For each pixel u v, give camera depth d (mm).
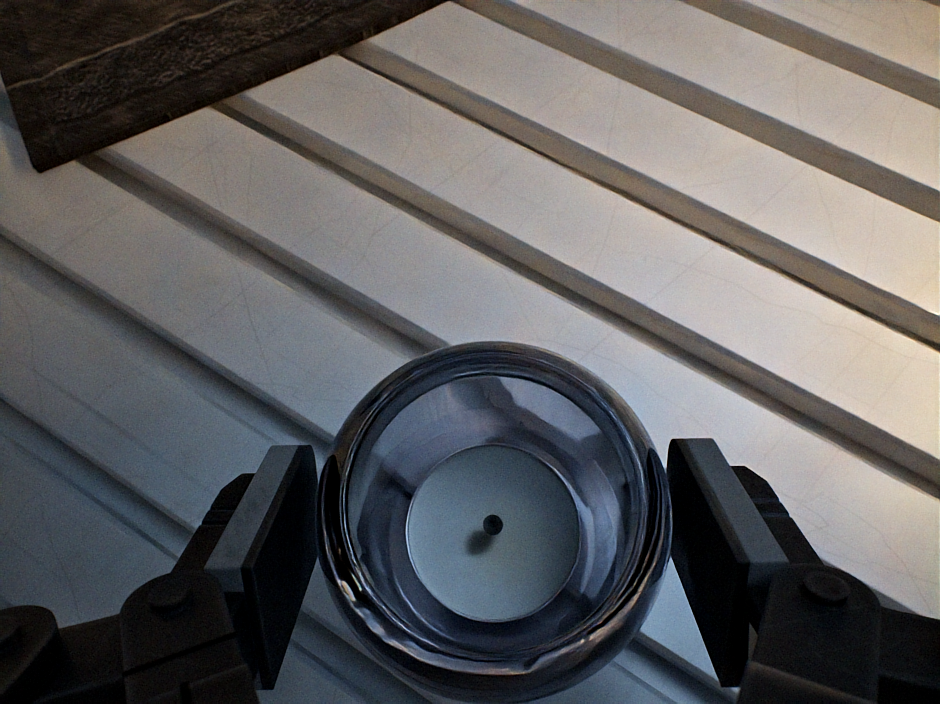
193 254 221
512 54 243
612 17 247
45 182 232
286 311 213
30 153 231
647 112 233
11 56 245
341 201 225
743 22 253
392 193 238
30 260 236
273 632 107
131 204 228
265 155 232
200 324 212
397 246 219
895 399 197
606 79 238
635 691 174
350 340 209
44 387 207
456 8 251
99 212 227
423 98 239
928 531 185
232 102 249
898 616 91
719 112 239
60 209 228
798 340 204
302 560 124
